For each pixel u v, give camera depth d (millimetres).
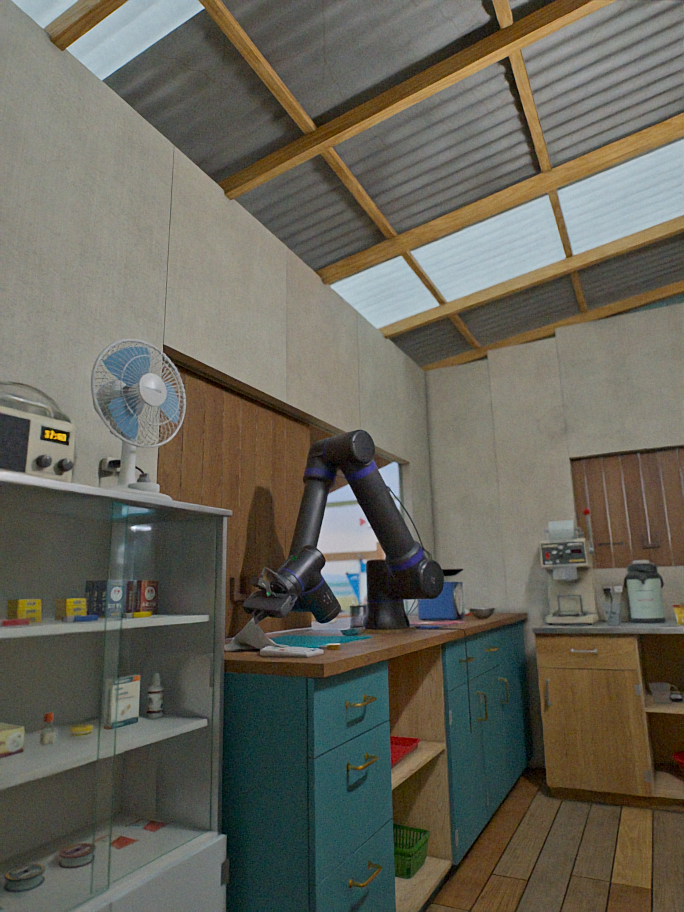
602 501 3889
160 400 1499
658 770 3258
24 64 1623
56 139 1694
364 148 2456
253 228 2591
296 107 2149
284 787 1475
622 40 2123
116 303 1829
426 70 2078
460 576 4125
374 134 2375
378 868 1602
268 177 2365
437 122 2369
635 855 2449
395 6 1898
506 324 4203
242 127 2255
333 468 2315
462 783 2419
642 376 3831
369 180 2628
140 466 1839
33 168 1613
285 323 2741
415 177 2653
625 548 3775
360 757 1667
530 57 2132
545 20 1901
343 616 6610
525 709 3627
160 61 1944
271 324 2630
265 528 2569
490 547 4069
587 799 3082
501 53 1976
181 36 1882
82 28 1693
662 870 2311
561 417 4016
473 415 4301
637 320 3909
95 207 1798
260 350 2526
